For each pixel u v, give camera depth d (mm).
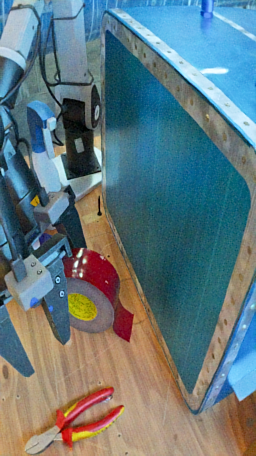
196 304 376
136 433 430
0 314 327
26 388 465
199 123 304
